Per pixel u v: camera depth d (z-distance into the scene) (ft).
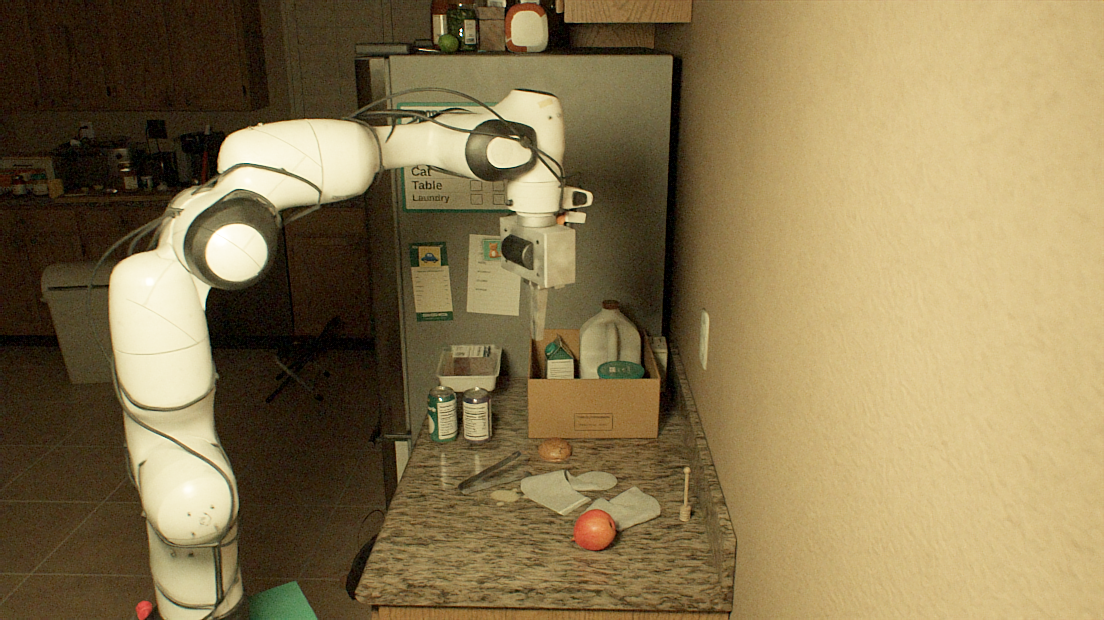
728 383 4.933
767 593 3.886
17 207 15.708
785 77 3.627
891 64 2.394
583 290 7.471
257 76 16.279
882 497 2.437
